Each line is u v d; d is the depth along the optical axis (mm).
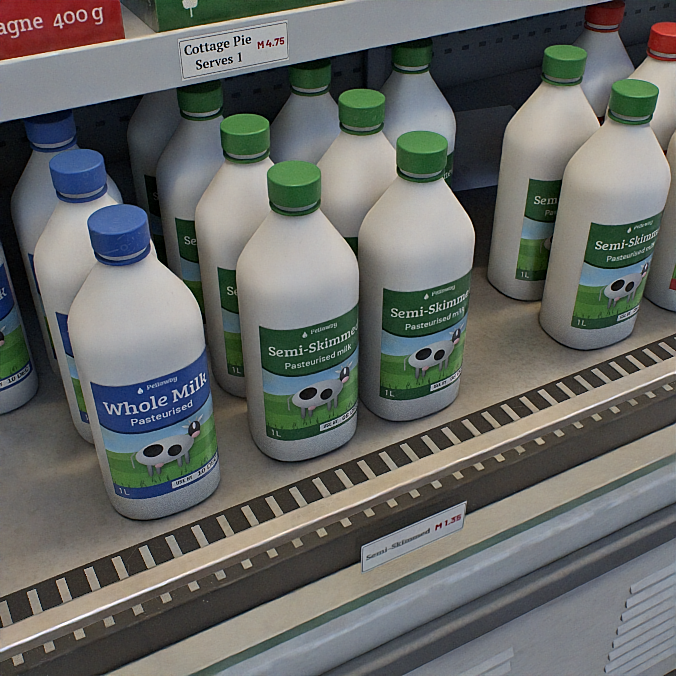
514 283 887
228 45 645
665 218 842
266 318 635
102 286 569
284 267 617
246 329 663
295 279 619
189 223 760
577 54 777
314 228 619
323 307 637
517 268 875
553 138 792
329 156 728
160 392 605
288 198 600
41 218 696
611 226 750
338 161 719
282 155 782
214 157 740
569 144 796
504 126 1216
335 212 725
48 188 693
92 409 616
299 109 774
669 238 844
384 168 721
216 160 741
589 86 900
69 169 612
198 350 612
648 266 804
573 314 813
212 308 739
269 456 725
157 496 661
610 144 732
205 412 645
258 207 681
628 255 774
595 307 802
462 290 700
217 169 742
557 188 818
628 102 710
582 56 773
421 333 702
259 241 628
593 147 743
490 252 906
